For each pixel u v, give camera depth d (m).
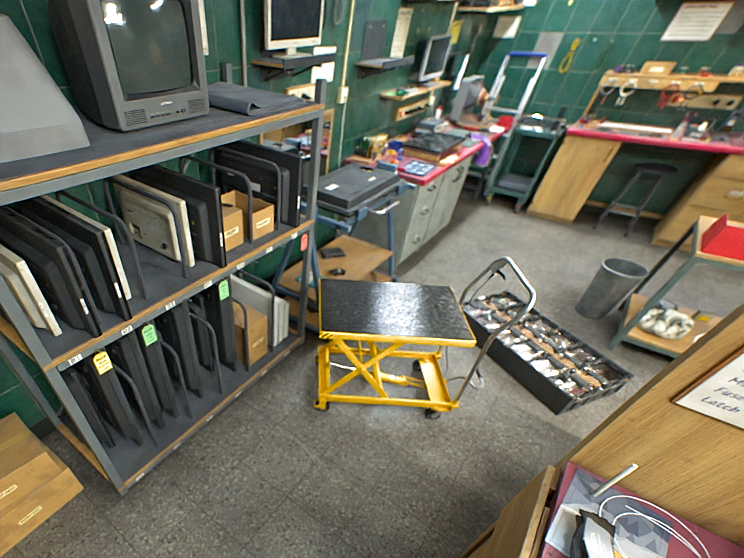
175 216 1.345
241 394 2.256
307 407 2.202
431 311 1.859
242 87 1.677
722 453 0.815
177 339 1.808
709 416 0.787
